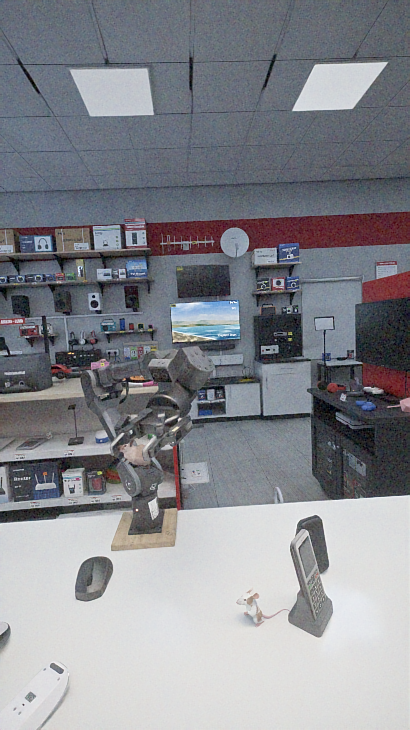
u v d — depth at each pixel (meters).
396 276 2.172
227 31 2.293
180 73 2.641
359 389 2.379
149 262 4.814
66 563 0.768
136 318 4.887
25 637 0.588
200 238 4.816
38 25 2.179
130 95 2.837
